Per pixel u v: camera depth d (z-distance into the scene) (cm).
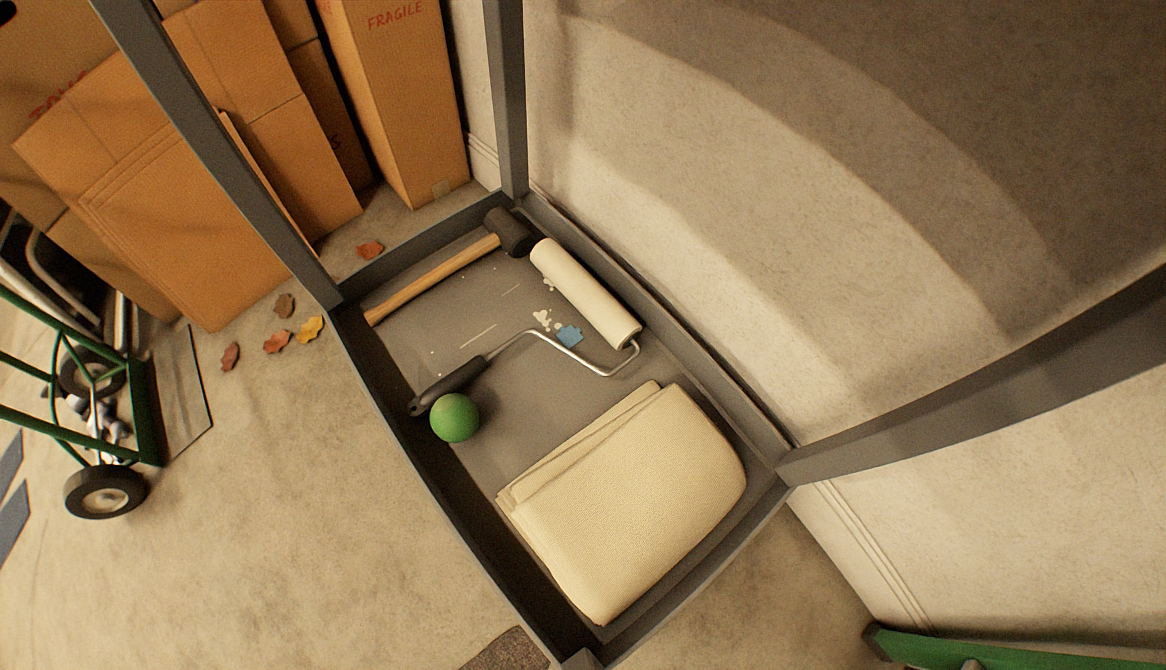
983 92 12.3
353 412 70.4
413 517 63.0
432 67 62.0
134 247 53.5
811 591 55.9
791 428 53.5
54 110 27.4
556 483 47.5
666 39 31.6
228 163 29.5
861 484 44.8
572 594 42.5
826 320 37.9
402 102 64.7
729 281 48.5
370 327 62.0
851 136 23.7
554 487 47.3
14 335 82.6
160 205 53.1
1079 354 9.7
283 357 75.2
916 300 26.6
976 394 17.7
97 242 50.7
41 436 65.7
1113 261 8.9
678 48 31.4
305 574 58.2
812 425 48.9
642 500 45.6
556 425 55.4
